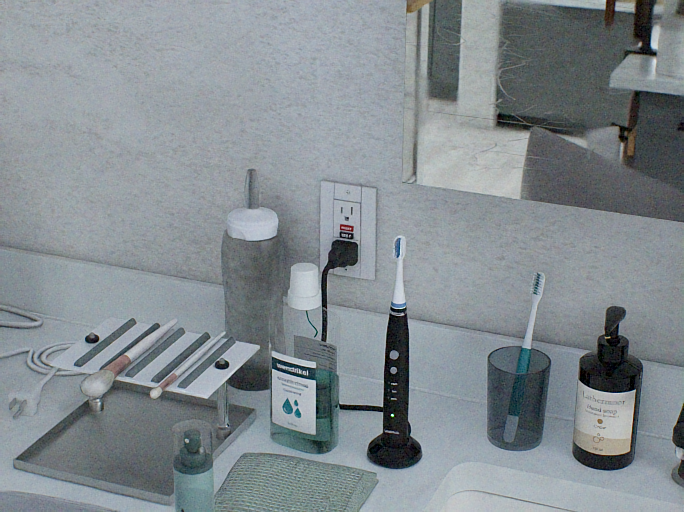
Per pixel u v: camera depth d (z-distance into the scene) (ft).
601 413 4.959
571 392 5.347
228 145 5.584
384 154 5.340
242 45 5.406
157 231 5.858
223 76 5.485
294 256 5.648
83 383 4.913
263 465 4.977
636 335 5.208
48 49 5.748
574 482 4.973
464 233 5.328
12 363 5.776
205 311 5.858
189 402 5.460
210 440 5.192
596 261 5.166
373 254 5.488
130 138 5.748
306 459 5.052
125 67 5.639
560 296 5.269
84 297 6.074
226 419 5.178
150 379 5.020
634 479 4.992
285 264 5.677
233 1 5.356
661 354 5.196
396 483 4.952
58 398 5.503
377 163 5.364
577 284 5.226
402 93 5.224
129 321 5.412
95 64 5.688
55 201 6.003
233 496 4.811
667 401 5.210
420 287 5.480
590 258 5.170
